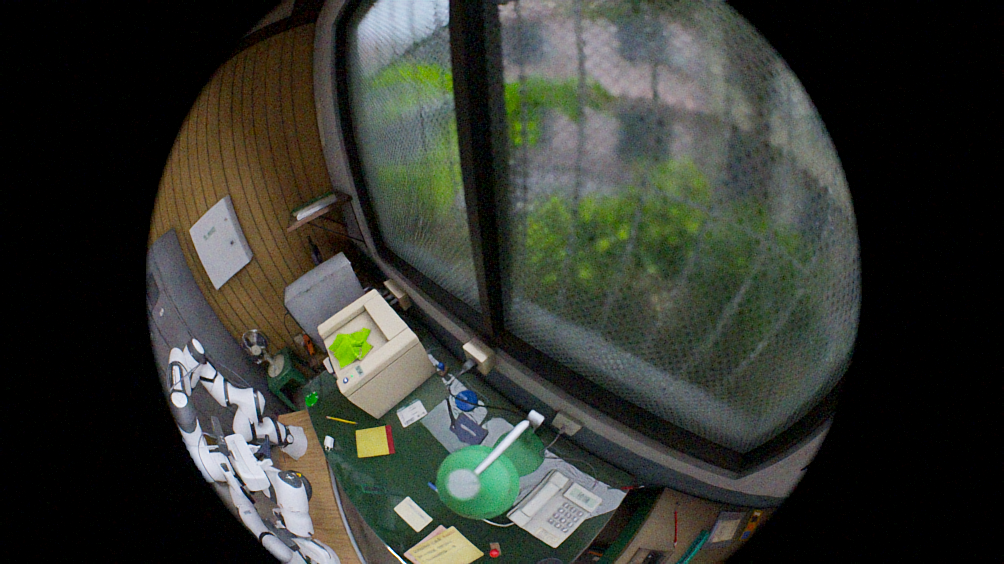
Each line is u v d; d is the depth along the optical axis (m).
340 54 0.357
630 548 0.195
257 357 0.772
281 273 1.019
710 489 0.203
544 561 0.229
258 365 0.903
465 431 0.579
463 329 0.604
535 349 0.509
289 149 0.756
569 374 0.449
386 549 0.435
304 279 0.713
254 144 0.517
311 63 0.498
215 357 0.404
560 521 0.322
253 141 0.500
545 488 0.392
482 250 0.379
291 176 0.855
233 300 0.698
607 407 0.376
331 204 0.729
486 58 0.202
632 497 0.459
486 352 0.523
